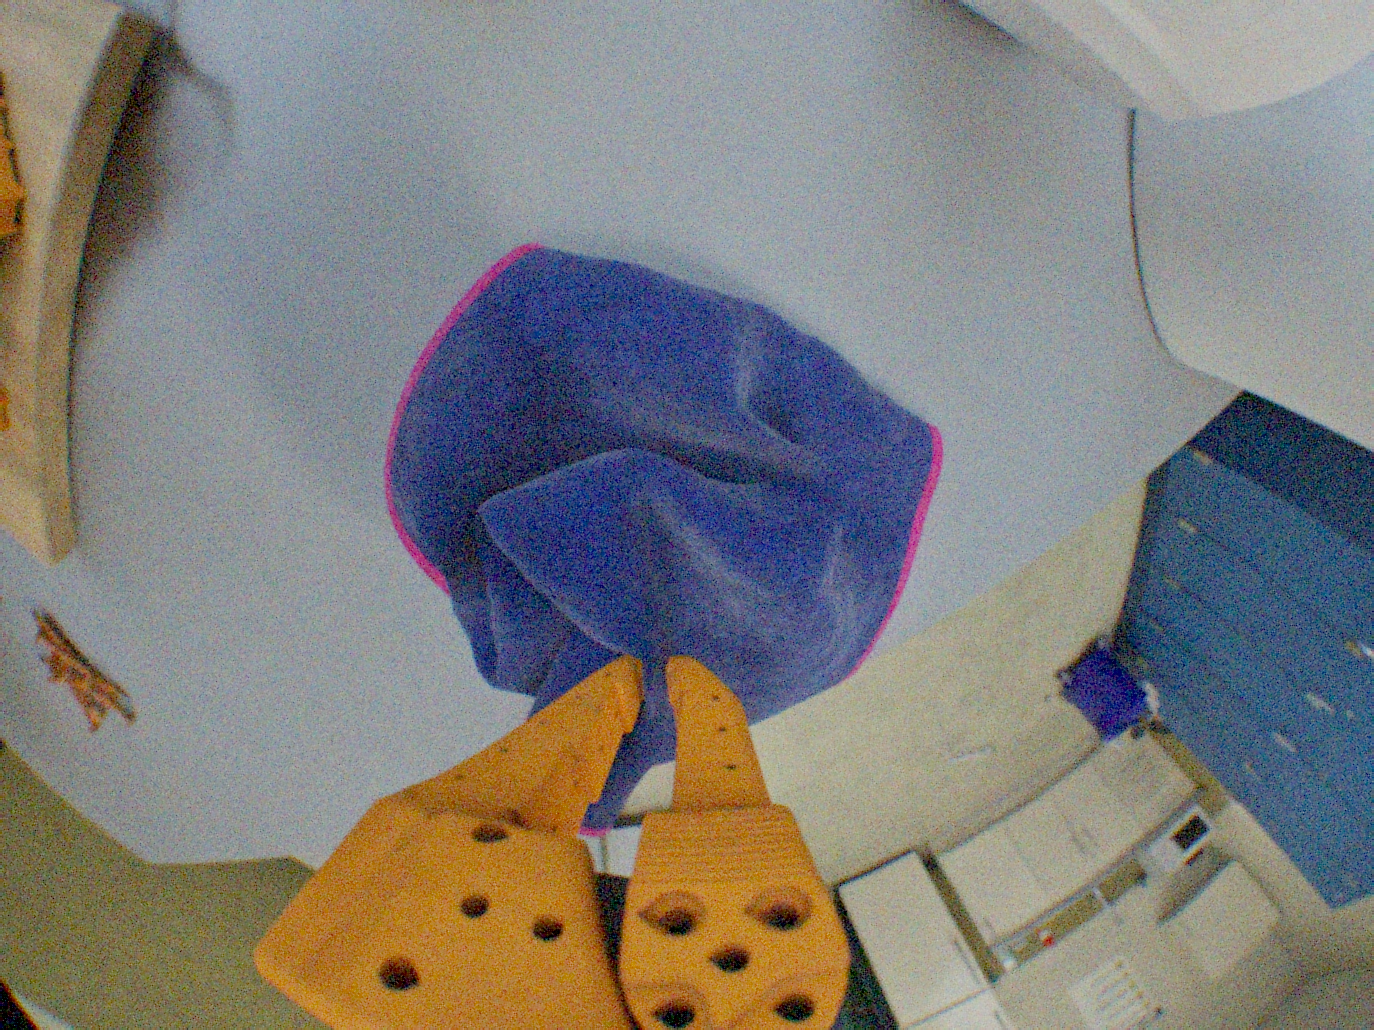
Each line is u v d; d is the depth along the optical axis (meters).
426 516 0.088
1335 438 0.896
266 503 0.092
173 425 0.075
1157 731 1.950
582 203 0.090
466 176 0.081
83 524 0.069
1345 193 0.054
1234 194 0.087
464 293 0.090
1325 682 0.780
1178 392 0.171
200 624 0.096
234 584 0.096
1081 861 2.008
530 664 0.117
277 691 0.113
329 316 0.082
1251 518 1.029
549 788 0.066
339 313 0.083
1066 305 0.133
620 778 0.106
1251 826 1.458
